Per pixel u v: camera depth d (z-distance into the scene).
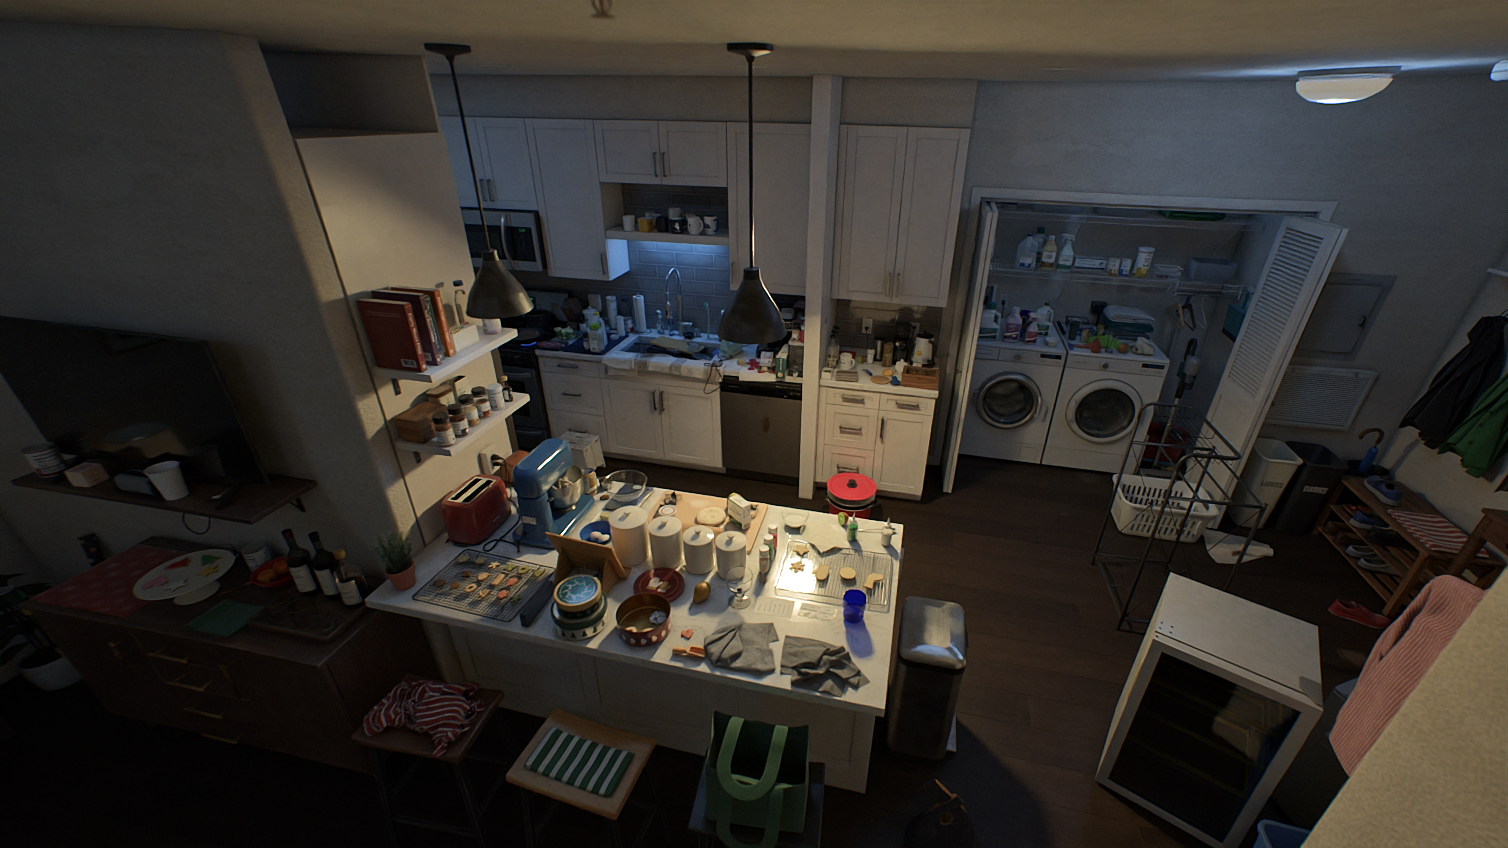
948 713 2.528
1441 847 1.218
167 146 1.839
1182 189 3.714
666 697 2.613
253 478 2.232
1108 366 4.444
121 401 2.199
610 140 4.049
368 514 2.394
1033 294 5.119
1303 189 3.582
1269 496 4.110
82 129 1.881
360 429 2.193
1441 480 3.692
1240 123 3.510
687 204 4.452
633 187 4.487
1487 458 3.334
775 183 3.932
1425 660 1.683
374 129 2.417
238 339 2.130
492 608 2.248
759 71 3.073
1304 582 3.771
